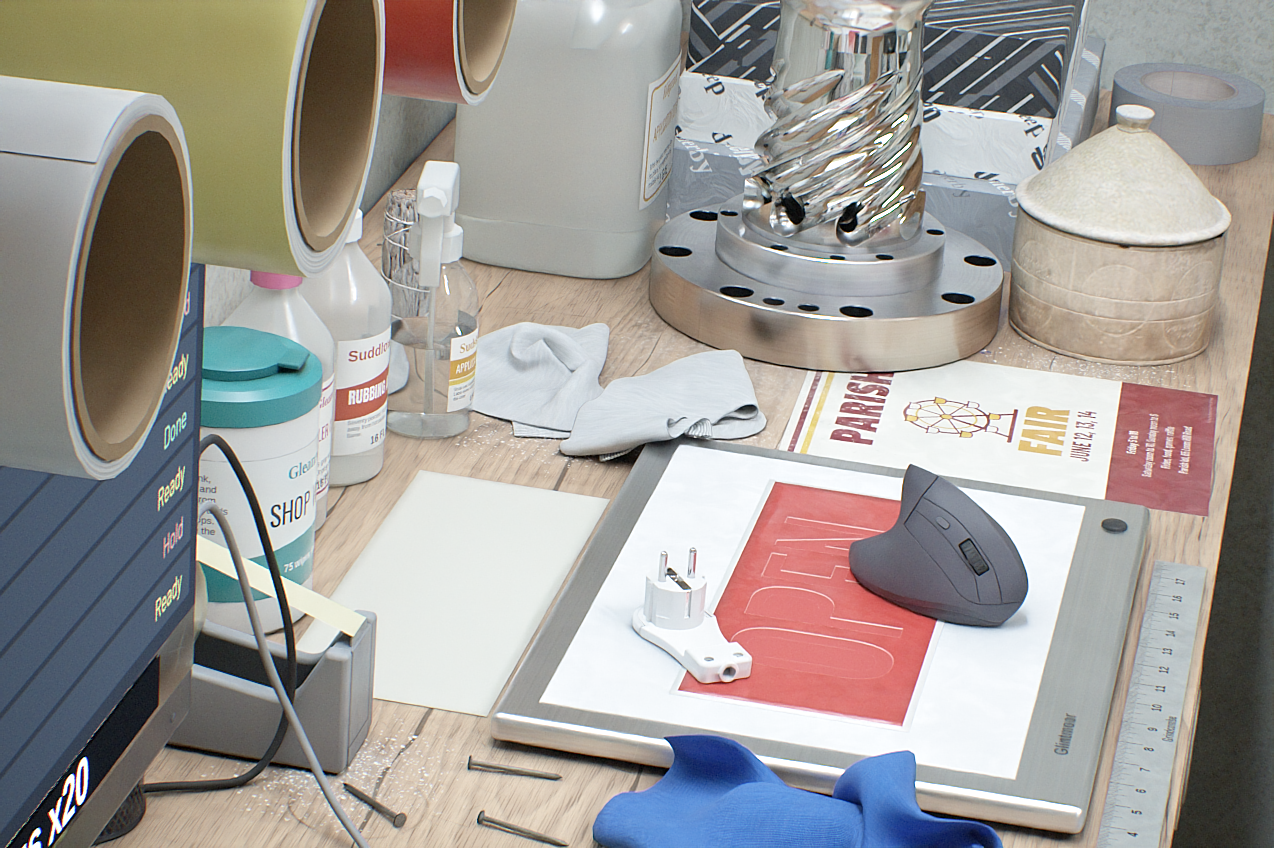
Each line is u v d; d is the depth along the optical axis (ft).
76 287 2.735
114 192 2.976
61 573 4.908
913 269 8.319
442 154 9.370
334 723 6.209
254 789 6.187
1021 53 8.763
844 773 6.070
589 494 7.453
